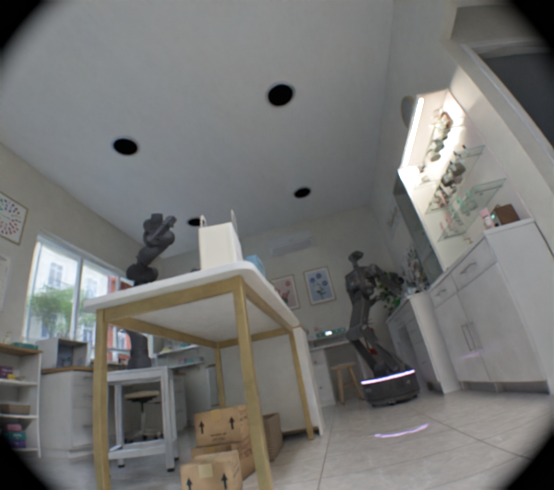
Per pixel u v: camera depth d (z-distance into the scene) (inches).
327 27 94.23
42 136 108.53
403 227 147.36
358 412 97.39
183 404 155.49
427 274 101.14
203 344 73.85
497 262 55.13
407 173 102.87
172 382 76.54
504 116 58.86
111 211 161.04
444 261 87.75
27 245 110.30
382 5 89.31
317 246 200.68
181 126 120.60
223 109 117.23
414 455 38.99
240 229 205.22
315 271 193.13
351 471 38.98
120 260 171.67
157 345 186.67
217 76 103.92
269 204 184.08
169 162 137.38
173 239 71.87
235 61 100.06
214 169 147.39
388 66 110.89
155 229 64.78
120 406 70.67
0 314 91.20
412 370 99.63
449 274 79.71
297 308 185.37
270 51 99.00
